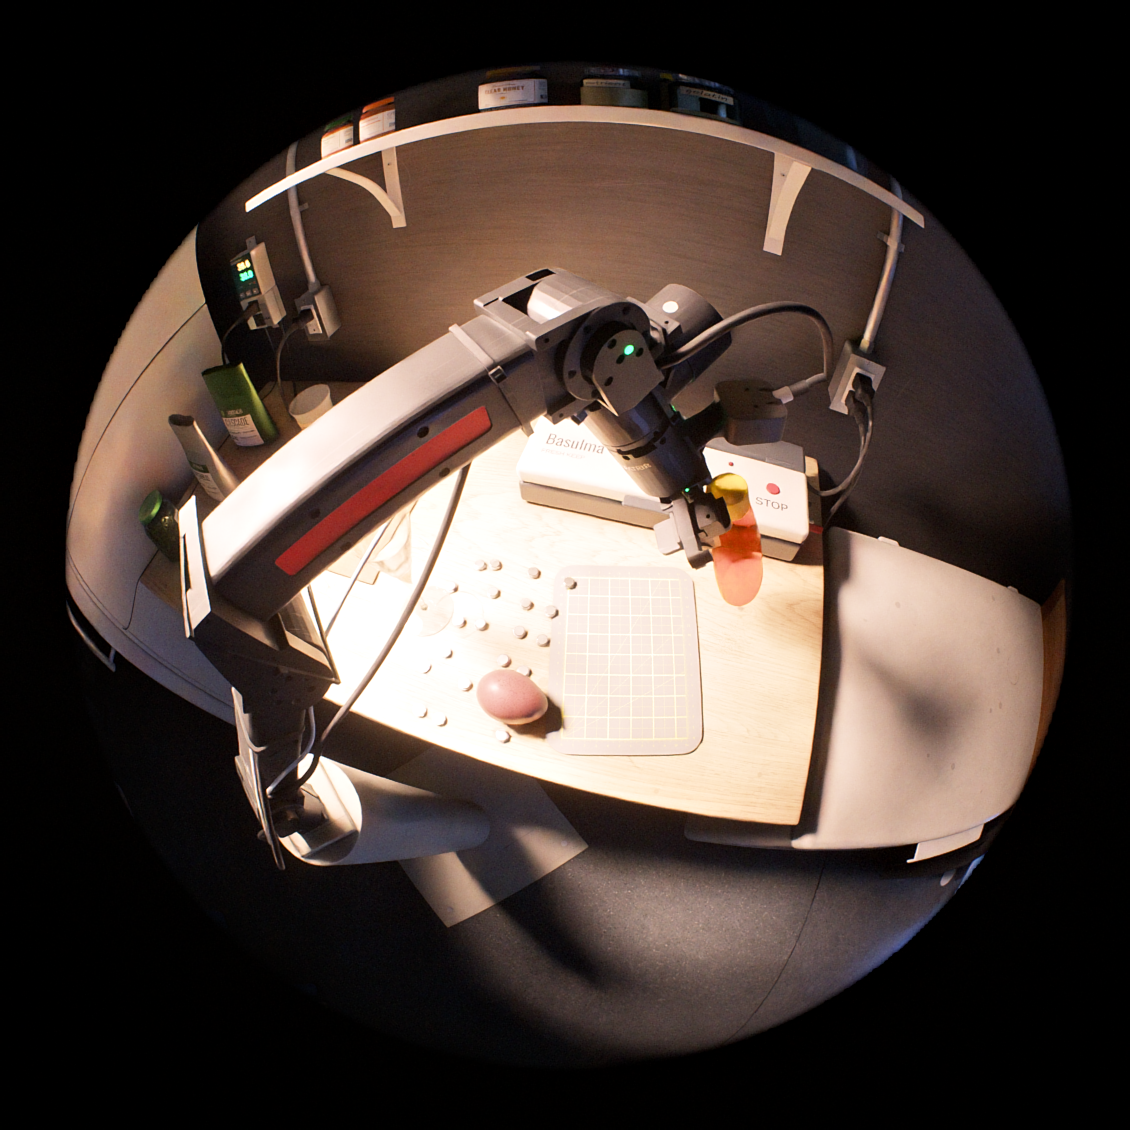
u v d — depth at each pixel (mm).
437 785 1274
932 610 620
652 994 893
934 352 459
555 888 1121
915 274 370
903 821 450
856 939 867
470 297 654
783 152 209
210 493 682
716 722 511
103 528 498
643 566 615
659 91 269
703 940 998
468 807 1068
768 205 399
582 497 626
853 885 1016
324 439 192
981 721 503
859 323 492
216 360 733
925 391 524
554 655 556
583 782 481
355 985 836
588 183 446
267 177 377
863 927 893
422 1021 775
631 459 322
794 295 503
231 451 782
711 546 420
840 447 693
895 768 497
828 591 666
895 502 739
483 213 514
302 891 1043
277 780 296
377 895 1078
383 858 554
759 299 531
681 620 575
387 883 1105
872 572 661
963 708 524
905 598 634
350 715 1393
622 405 254
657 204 453
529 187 466
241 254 541
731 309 561
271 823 256
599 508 635
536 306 217
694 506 348
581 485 602
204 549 175
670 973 938
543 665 553
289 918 963
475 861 1153
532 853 1170
